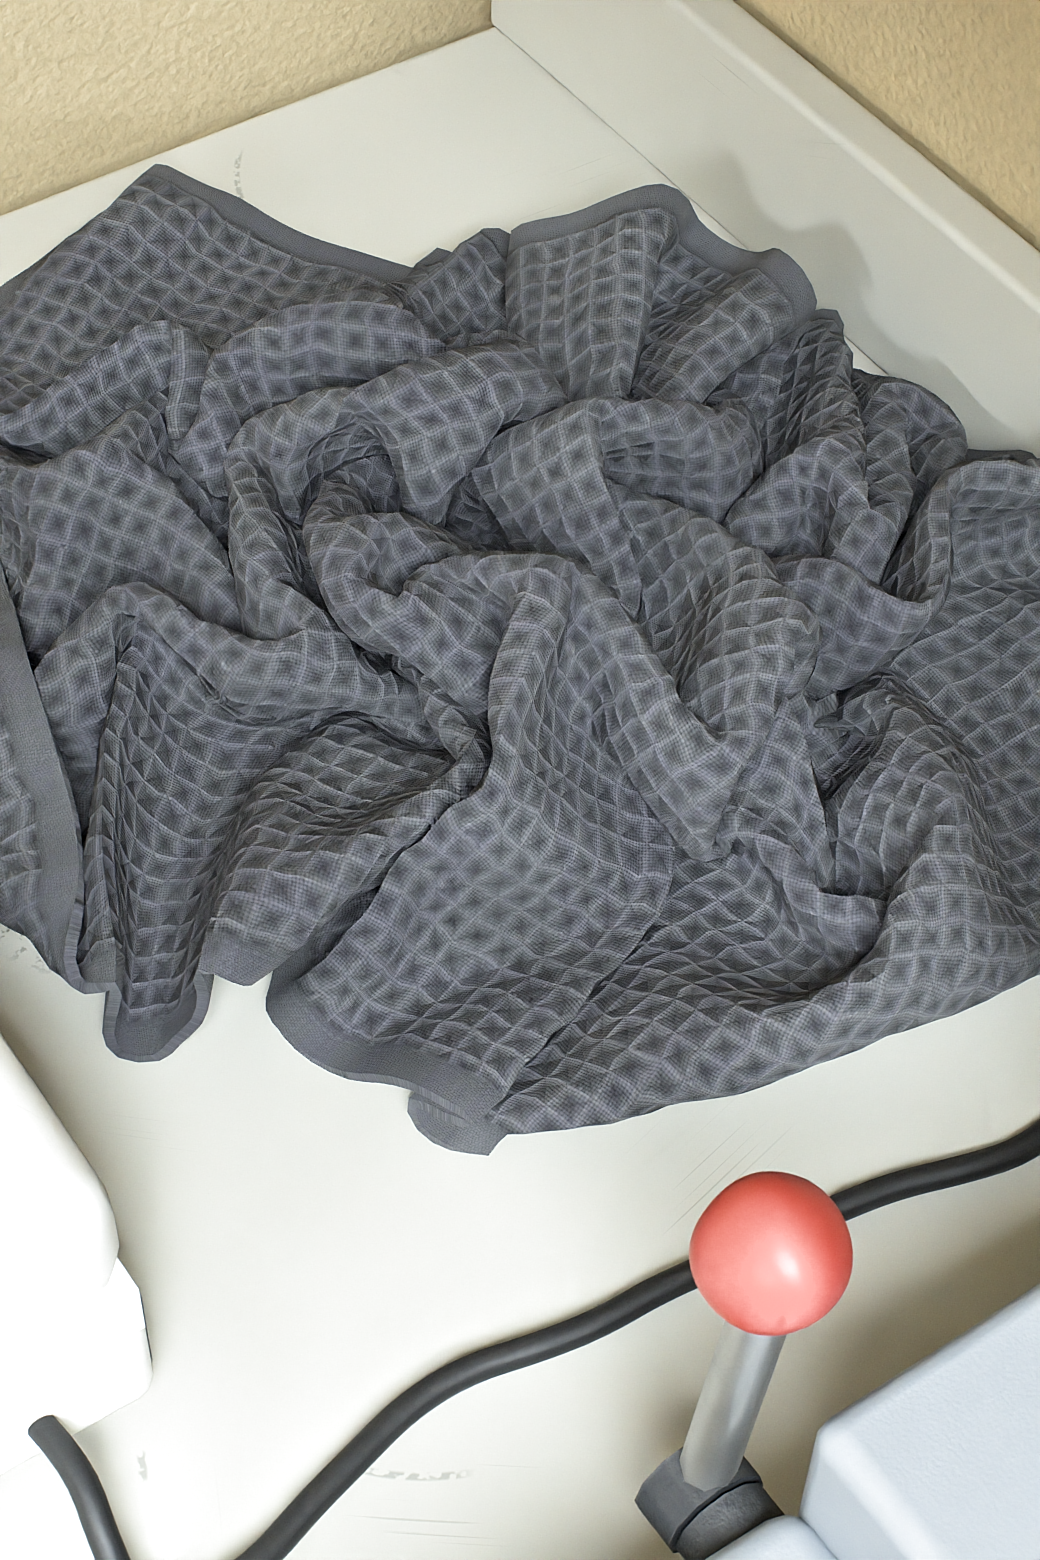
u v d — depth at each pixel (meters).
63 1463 0.610
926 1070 0.716
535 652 0.709
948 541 0.769
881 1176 0.689
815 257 0.884
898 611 0.757
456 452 0.777
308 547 0.747
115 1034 0.704
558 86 0.972
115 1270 0.608
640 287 0.843
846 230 0.863
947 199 0.828
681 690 0.735
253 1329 0.665
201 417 0.804
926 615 0.760
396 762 0.750
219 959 0.684
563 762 0.726
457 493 0.810
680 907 0.738
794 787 0.736
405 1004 0.719
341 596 0.733
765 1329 0.510
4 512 0.799
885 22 0.837
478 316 0.878
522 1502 0.638
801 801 0.735
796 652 0.738
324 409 0.780
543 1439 0.648
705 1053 0.690
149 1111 0.702
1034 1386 0.543
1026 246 0.815
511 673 0.707
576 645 0.729
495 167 0.942
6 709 0.738
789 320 0.832
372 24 1.004
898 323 0.861
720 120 0.895
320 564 0.738
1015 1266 0.681
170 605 0.749
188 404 0.813
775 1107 0.708
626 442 0.781
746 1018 0.691
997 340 0.822
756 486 0.799
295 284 0.897
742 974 0.718
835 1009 0.688
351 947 0.708
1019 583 0.819
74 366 0.869
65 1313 0.597
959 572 0.817
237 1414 0.650
